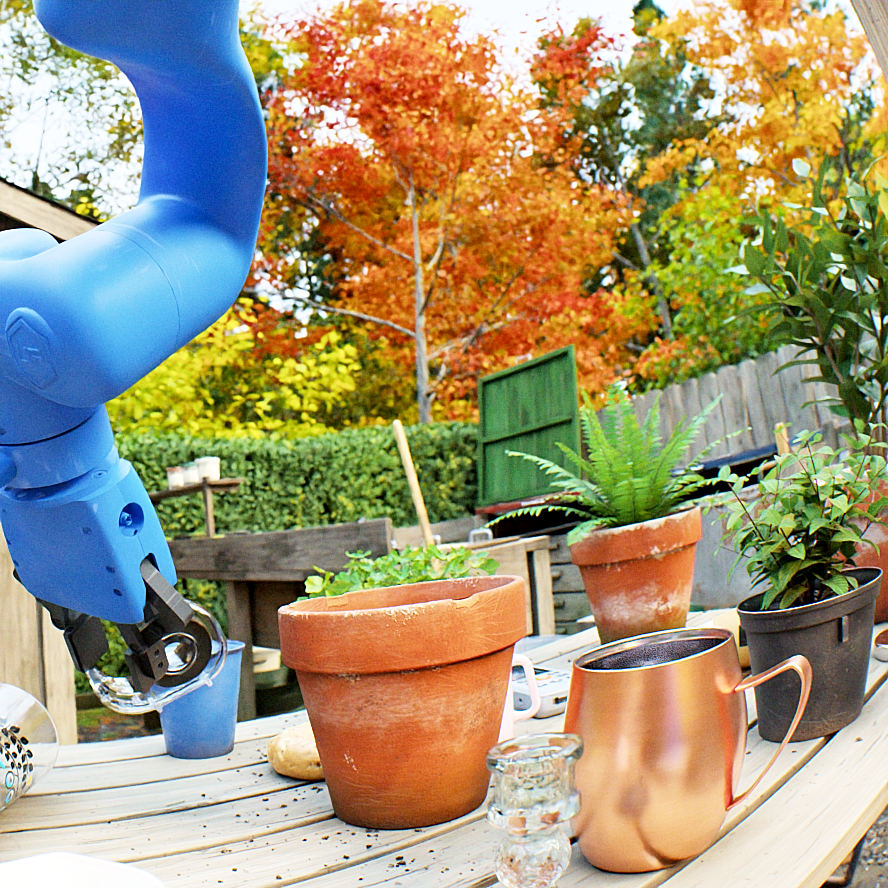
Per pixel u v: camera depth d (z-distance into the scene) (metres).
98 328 0.337
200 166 0.406
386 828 0.354
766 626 0.317
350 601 0.505
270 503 5.134
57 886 0.203
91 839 0.391
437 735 0.357
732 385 3.647
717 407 3.729
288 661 0.422
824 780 0.213
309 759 0.473
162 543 0.463
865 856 0.682
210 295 0.395
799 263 0.579
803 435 0.339
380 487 5.367
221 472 5.076
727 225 5.966
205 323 0.402
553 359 4.933
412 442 5.585
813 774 0.226
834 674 0.272
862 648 0.270
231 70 0.323
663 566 0.640
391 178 22.369
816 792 0.207
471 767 0.356
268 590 2.817
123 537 0.438
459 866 0.285
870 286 0.501
